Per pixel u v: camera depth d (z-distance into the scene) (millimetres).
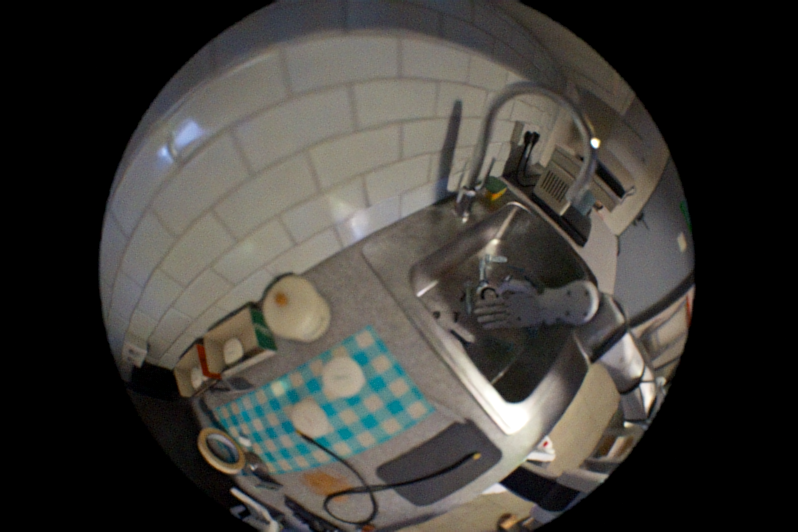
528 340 431
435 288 524
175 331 172
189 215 121
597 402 628
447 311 489
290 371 259
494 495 410
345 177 257
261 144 139
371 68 129
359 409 233
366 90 156
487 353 425
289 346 283
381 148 250
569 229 404
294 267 330
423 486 148
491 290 514
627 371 87
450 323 472
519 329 451
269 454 158
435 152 318
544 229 439
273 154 160
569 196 176
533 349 370
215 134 87
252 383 236
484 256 548
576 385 210
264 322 285
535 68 163
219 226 169
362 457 186
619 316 128
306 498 106
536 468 217
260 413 206
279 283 260
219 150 105
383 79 151
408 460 183
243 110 91
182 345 201
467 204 386
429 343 288
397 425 220
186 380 175
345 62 107
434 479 156
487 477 143
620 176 473
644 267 521
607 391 639
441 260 443
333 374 254
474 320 473
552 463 441
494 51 126
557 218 428
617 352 120
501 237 600
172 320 158
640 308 596
